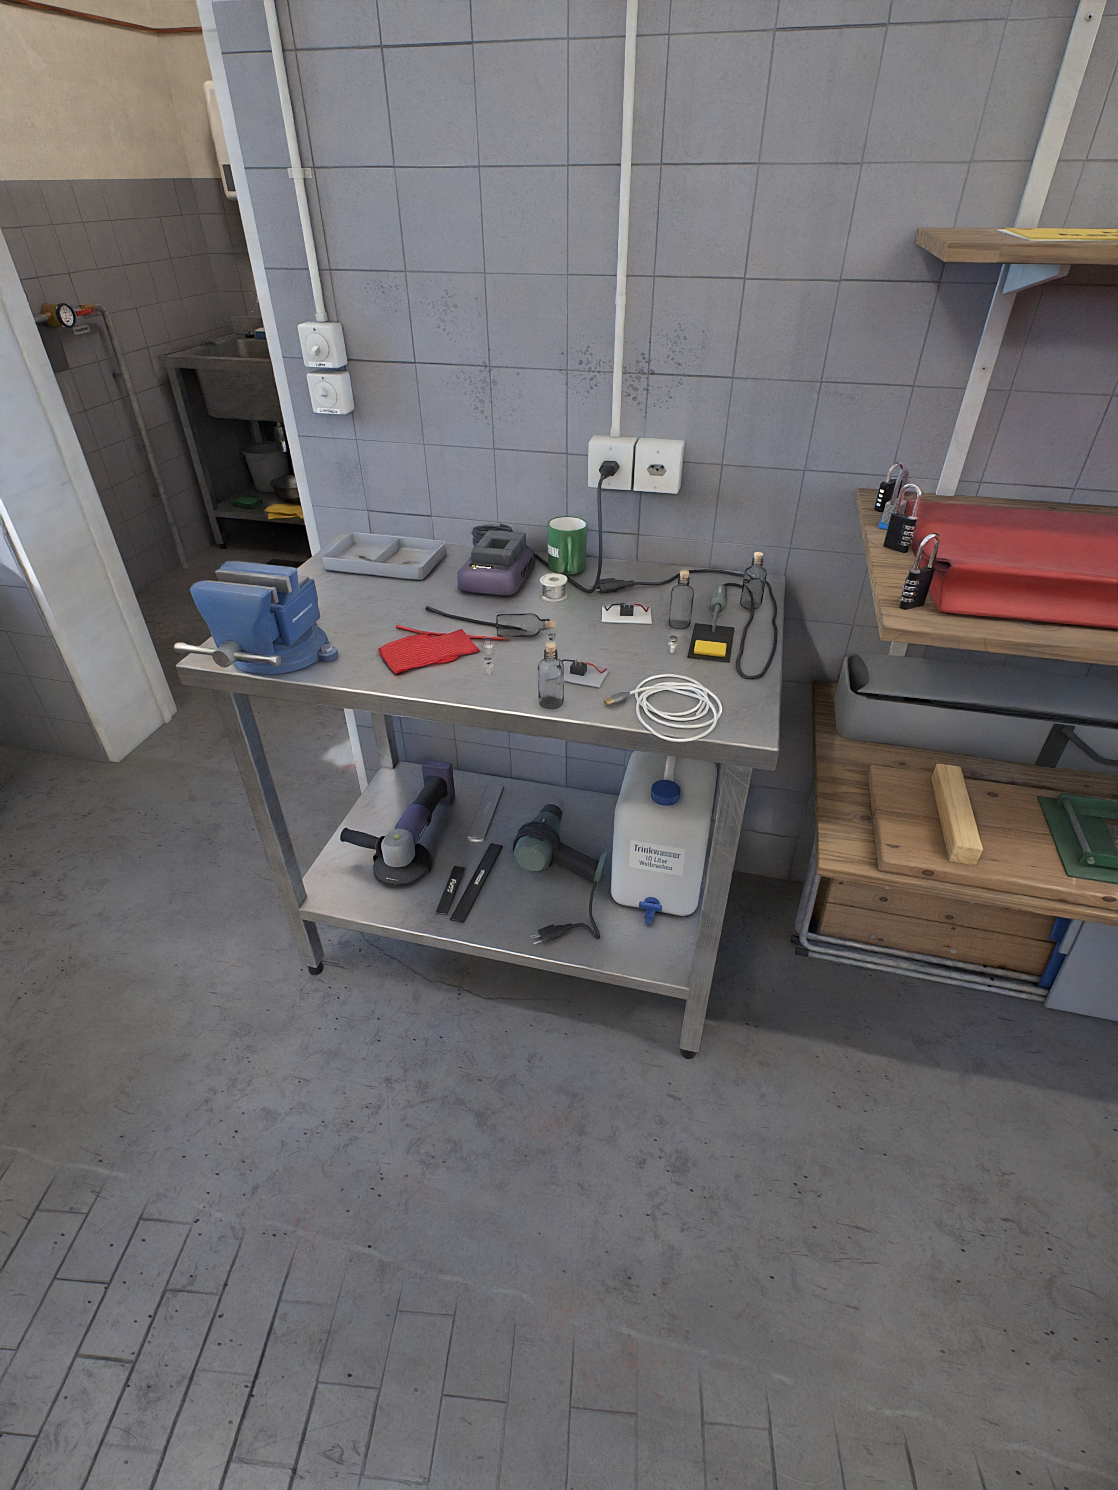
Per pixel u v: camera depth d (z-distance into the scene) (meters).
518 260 1.339
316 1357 1.221
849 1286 1.294
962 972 1.783
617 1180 1.432
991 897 1.174
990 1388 1.184
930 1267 1.315
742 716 1.141
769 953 1.845
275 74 1.268
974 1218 1.376
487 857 1.767
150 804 2.295
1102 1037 1.661
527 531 1.634
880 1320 1.255
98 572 2.273
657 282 1.307
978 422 1.311
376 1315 1.265
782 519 1.488
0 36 2.533
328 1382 1.196
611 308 1.347
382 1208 1.395
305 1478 1.107
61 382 2.936
